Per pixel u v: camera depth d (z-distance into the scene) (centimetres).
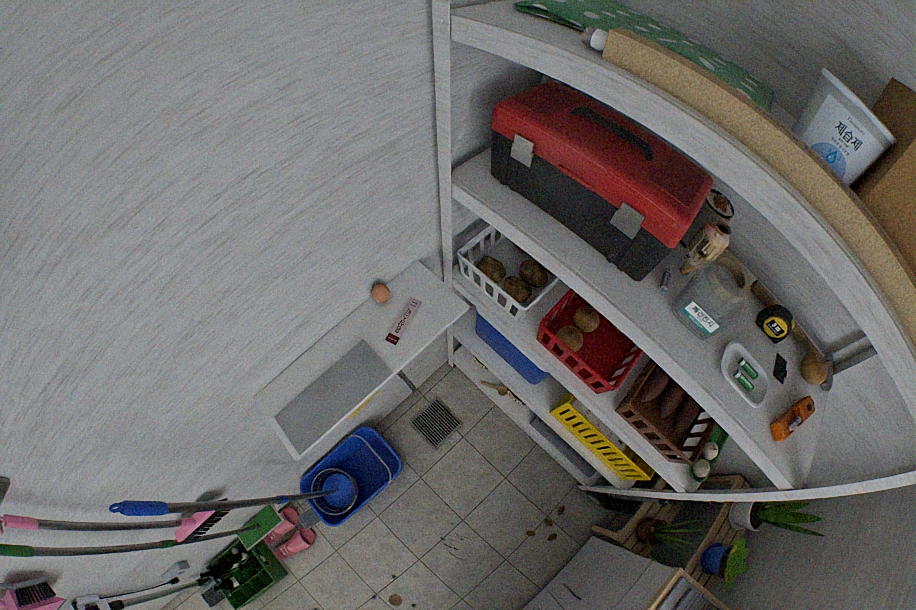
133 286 31.0
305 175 43.5
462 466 155.0
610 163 42.6
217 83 24.8
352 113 41.6
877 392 36.0
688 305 45.6
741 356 46.5
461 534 139.9
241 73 26.1
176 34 17.4
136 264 29.9
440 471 153.8
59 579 29.2
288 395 69.1
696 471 68.5
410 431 162.5
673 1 33.8
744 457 90.4
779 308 44.8
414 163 59.2
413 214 70.5
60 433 27.1
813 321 48.1
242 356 57.7
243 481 90.9
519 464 155.2
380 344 74.9
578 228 55.8
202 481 71.0
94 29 10.2
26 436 20.6
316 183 46.1
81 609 39.2
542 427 147.1
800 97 28.1
